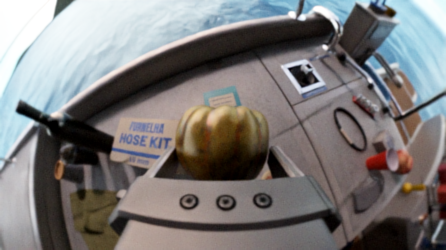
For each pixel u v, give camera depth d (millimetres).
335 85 415
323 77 431
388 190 254
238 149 97
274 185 58
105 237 294
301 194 51
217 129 97
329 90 413
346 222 258
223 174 98
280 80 439
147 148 300
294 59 470
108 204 335
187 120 112
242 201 51
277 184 58
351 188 290
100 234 298
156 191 55
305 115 388
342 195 289
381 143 283
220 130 97
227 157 95
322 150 345
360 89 398
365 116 359
